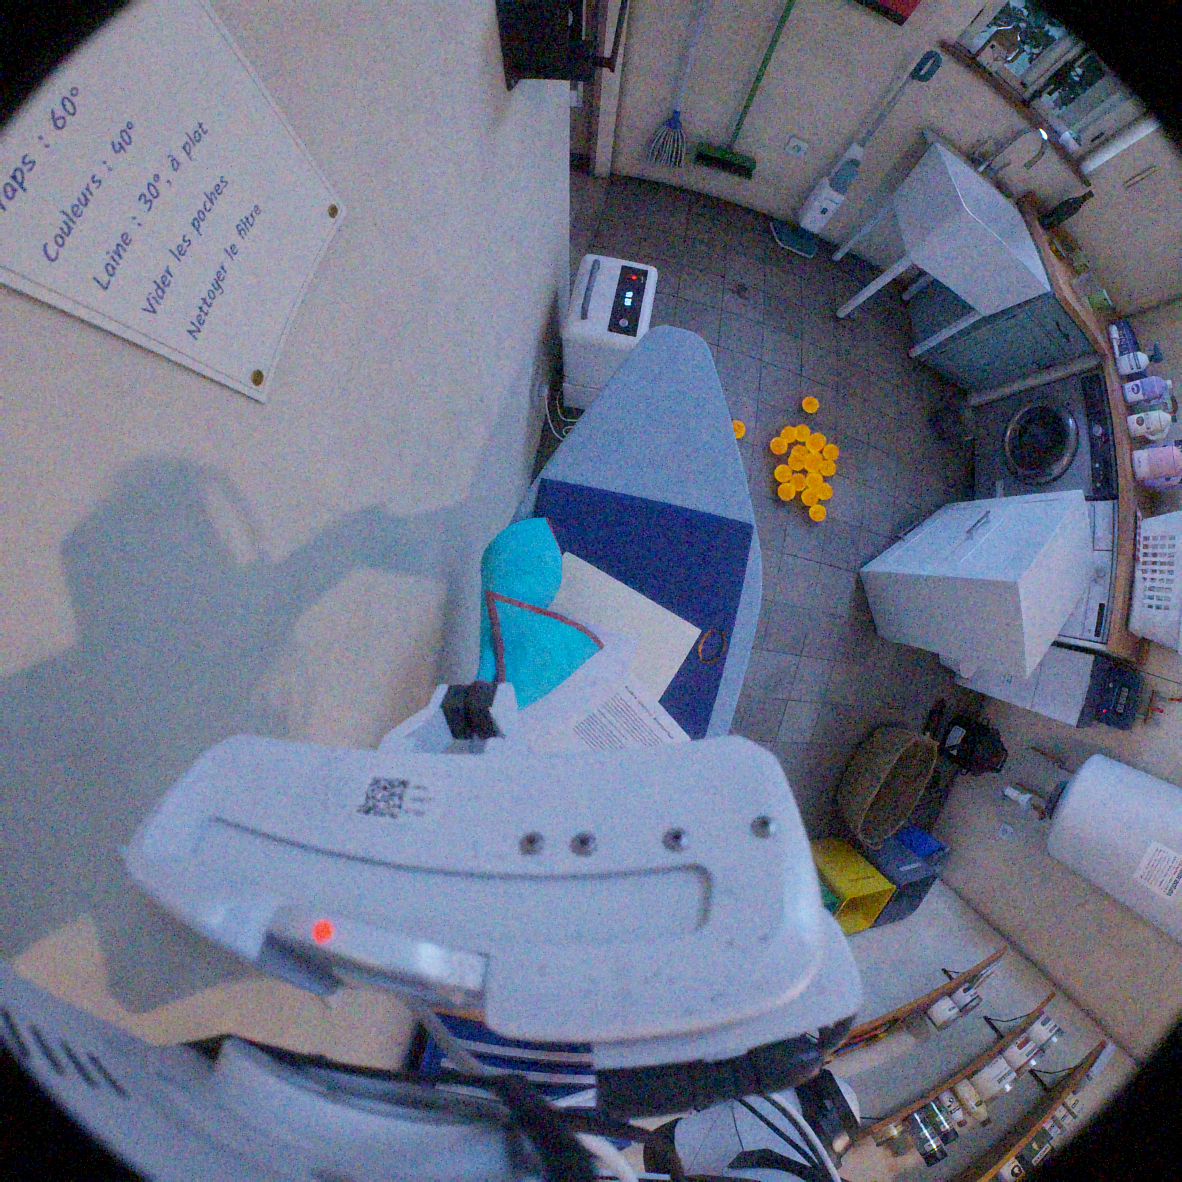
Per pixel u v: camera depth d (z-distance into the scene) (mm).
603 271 808
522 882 67
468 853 72
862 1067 428
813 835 1508
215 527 148
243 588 178
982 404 1274
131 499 92
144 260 54
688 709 506
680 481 484
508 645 185
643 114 843
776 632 1410
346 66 66
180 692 131
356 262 186
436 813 82
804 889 55
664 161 1026
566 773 93
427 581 516
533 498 480
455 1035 510
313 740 269
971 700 1493
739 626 501
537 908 62
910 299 1282
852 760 1466
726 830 73
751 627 502
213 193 64
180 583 129
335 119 92
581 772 93
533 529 445
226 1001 97
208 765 85
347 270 182
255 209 90
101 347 55
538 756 101
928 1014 478
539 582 292
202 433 124
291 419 189
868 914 1121
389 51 77
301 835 71
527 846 73
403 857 70
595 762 96
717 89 642
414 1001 51
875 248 1164
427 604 532
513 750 112
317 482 235
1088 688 674
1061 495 719
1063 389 745
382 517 350
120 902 60
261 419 163
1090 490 687
